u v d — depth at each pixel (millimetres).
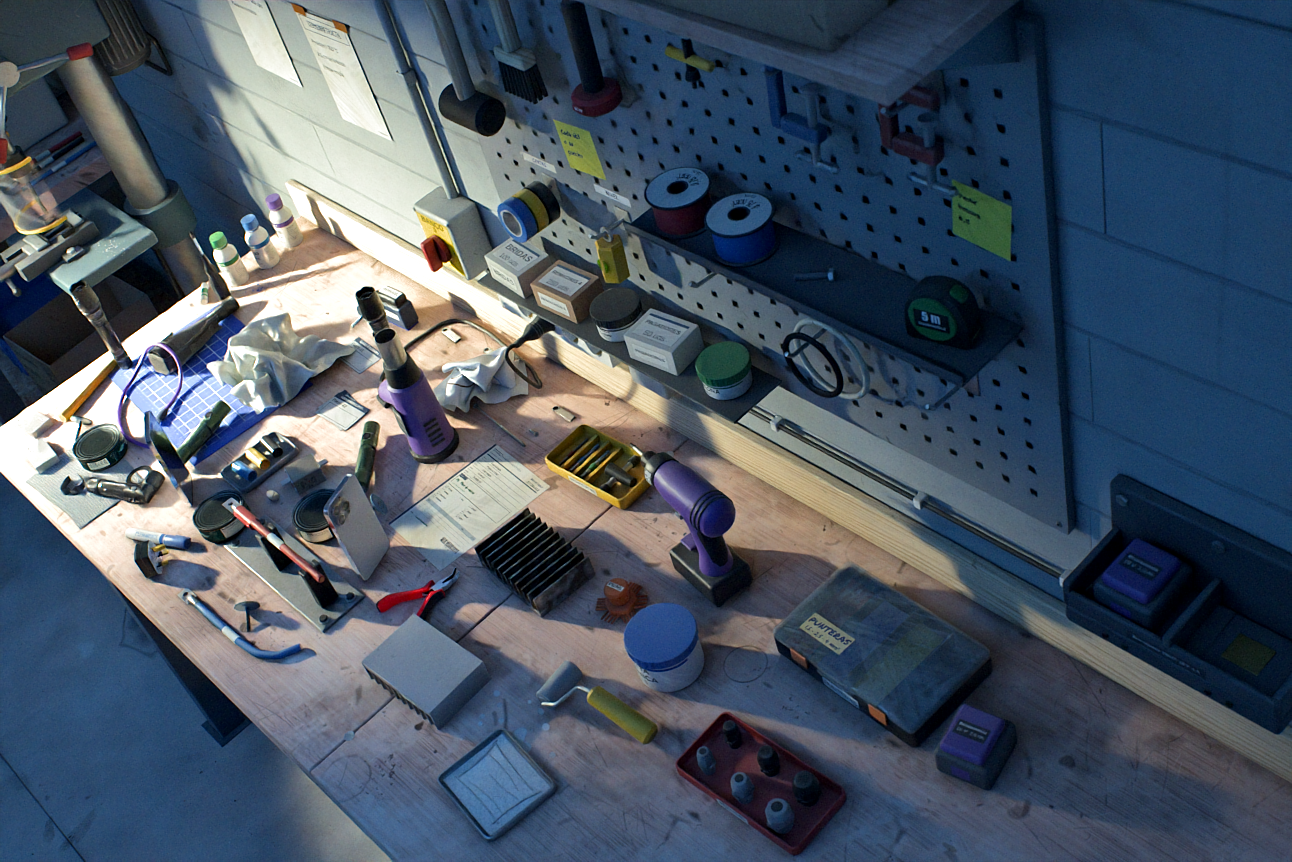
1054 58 1353
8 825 3316
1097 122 1362
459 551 2301
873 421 1930
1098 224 1441
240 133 3071
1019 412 1690
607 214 2108
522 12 1940
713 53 1694
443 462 2448
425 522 2362
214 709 3292
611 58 1854
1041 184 1440
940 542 1998
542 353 2573
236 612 2321
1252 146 1254
